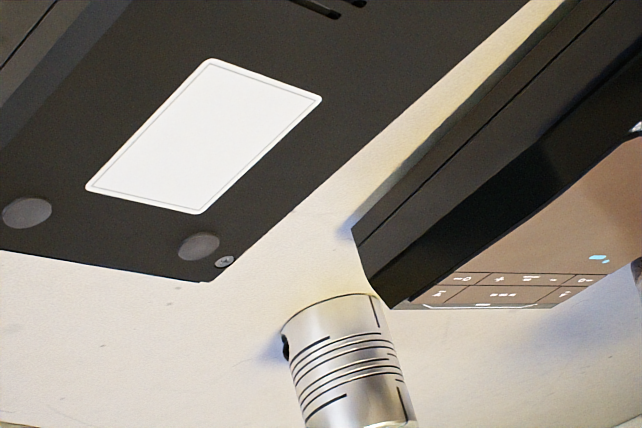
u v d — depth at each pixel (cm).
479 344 42.0
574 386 50.6
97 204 19.7
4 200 18.7
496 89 26.2
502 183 26.1
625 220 27.7
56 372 33.2
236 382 38.1
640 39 23.0
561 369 47.8
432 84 20.2
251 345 35.8
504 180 26.0
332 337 33.9
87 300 30.0
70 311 30.2
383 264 29.1
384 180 29.2
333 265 32.6
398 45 18.9
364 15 18.0
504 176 26.0
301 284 33.0
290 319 34.9
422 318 38.1
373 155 27.9
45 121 17.4
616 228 28.1
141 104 17.9
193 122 18.7
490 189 26.3
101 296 30.0
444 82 26.1
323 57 18.5
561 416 54.4
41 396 34.4
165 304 31.5
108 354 33.2
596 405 54.6
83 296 29.7
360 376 33.4
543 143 25.1
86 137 18.1
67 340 31.6
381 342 34.3
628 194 26.4
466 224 27.1
